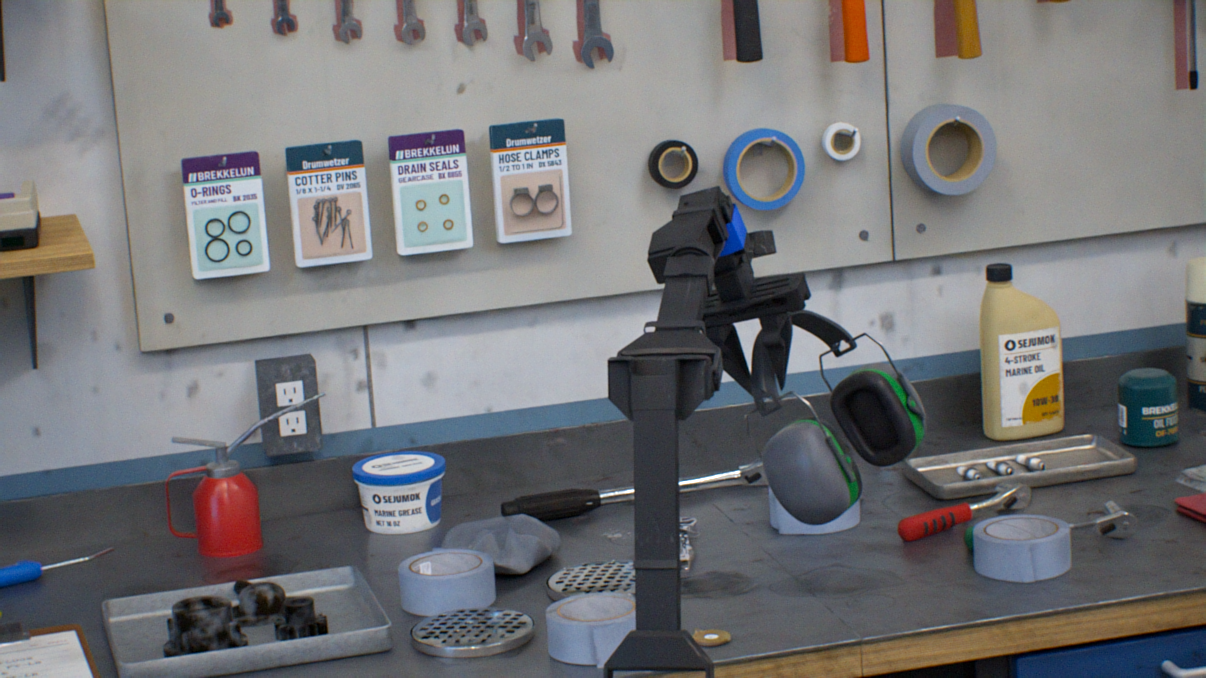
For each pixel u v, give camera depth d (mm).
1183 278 4006
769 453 3109
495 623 3277
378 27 3637
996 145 3871
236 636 3207
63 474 3676
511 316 3782
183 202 3622
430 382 3773
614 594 3210
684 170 3757
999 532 3372
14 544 3670
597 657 3110
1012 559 3287
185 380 3694
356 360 3743
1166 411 3775
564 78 3709
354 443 3761
